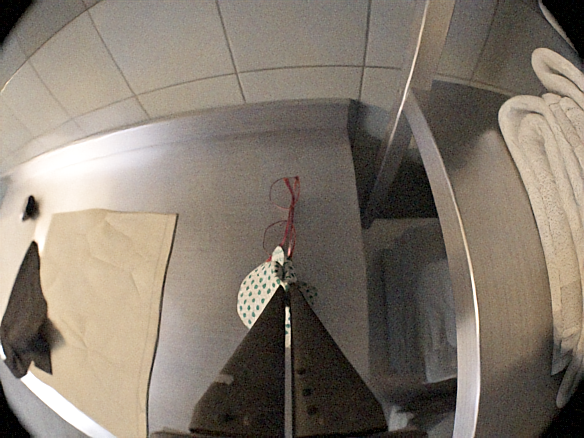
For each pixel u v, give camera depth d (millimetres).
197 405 81
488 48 240
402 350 393
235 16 257
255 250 345
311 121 415
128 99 370
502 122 194
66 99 332
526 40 188
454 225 177
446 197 190
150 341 298
